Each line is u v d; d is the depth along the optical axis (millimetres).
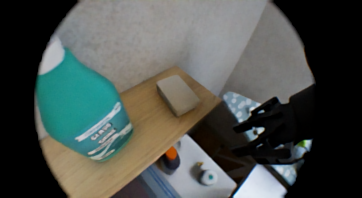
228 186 543
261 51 716
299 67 590
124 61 253
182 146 638
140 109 280
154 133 250
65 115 104
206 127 1627
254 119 230
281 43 606
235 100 779
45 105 89
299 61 574
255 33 686
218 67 675
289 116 172
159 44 288
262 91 845
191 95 282
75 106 108
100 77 127
